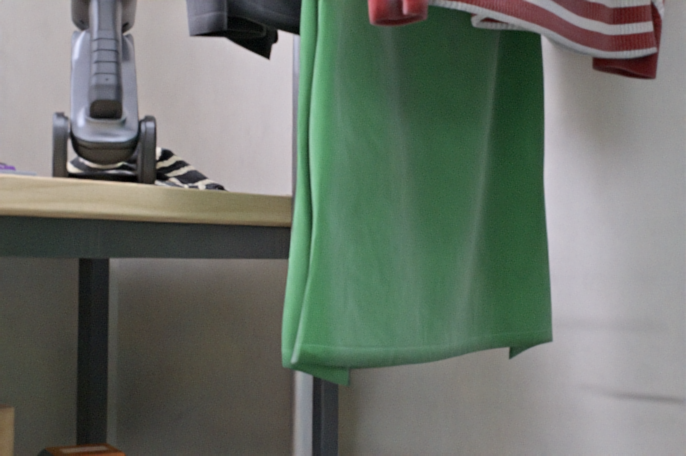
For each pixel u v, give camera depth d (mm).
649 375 1260
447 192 1077
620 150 1290
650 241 1264
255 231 1316
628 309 1278
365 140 944
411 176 1036
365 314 945
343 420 1527
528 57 1227
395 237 981
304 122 923
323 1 910
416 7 838
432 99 1072
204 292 1699
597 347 1300
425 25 1066
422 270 1041
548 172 1346
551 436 1333
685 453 1232
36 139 1698
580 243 1318
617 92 1295
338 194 912
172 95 1756
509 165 1211
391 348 976
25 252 1058
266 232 1331
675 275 1245
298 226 917
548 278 1234
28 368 1680
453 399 1419
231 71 1679
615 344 1287
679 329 1241
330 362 897
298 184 921
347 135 923
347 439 1522
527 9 958
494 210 1200
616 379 1284
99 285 1696
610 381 1289
